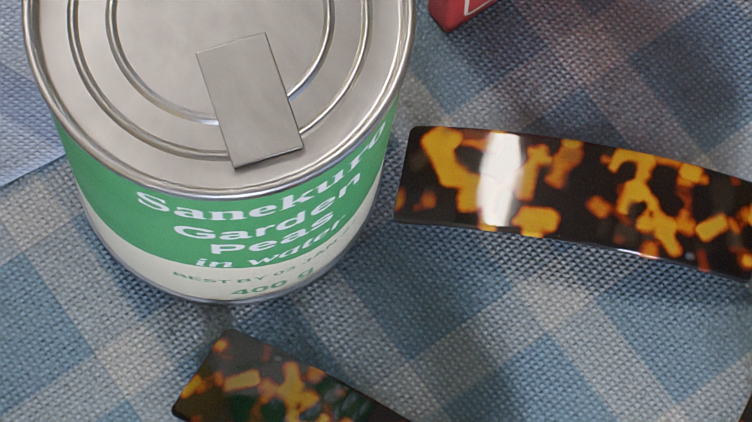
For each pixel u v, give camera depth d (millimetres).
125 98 367
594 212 454
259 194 361
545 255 468
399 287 466
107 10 371
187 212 375
